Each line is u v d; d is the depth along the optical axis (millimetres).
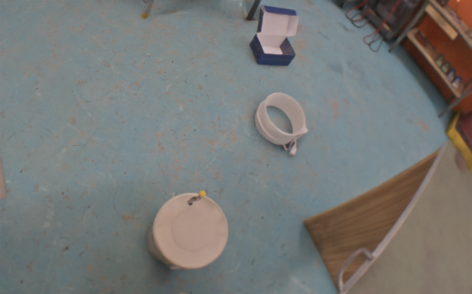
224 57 1962
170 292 966
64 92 1632
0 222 1097
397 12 2406
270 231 1165
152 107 1627
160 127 1543
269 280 990
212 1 2413
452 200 375
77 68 1762
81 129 1486
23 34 1910
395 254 319
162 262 1061
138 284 986
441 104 1864
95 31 2001
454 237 310
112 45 1926
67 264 1018
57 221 1146
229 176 1371
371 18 2544
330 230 1005
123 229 1155
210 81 1801
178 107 1644
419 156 1450
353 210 886
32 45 1851
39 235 1089
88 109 1574
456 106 1777
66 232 1117
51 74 1709
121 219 1187
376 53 2258
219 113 1639
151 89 1713
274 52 2058
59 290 933
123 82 1727
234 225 1190
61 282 959
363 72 2036
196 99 1694
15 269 965
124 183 1309
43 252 1039
